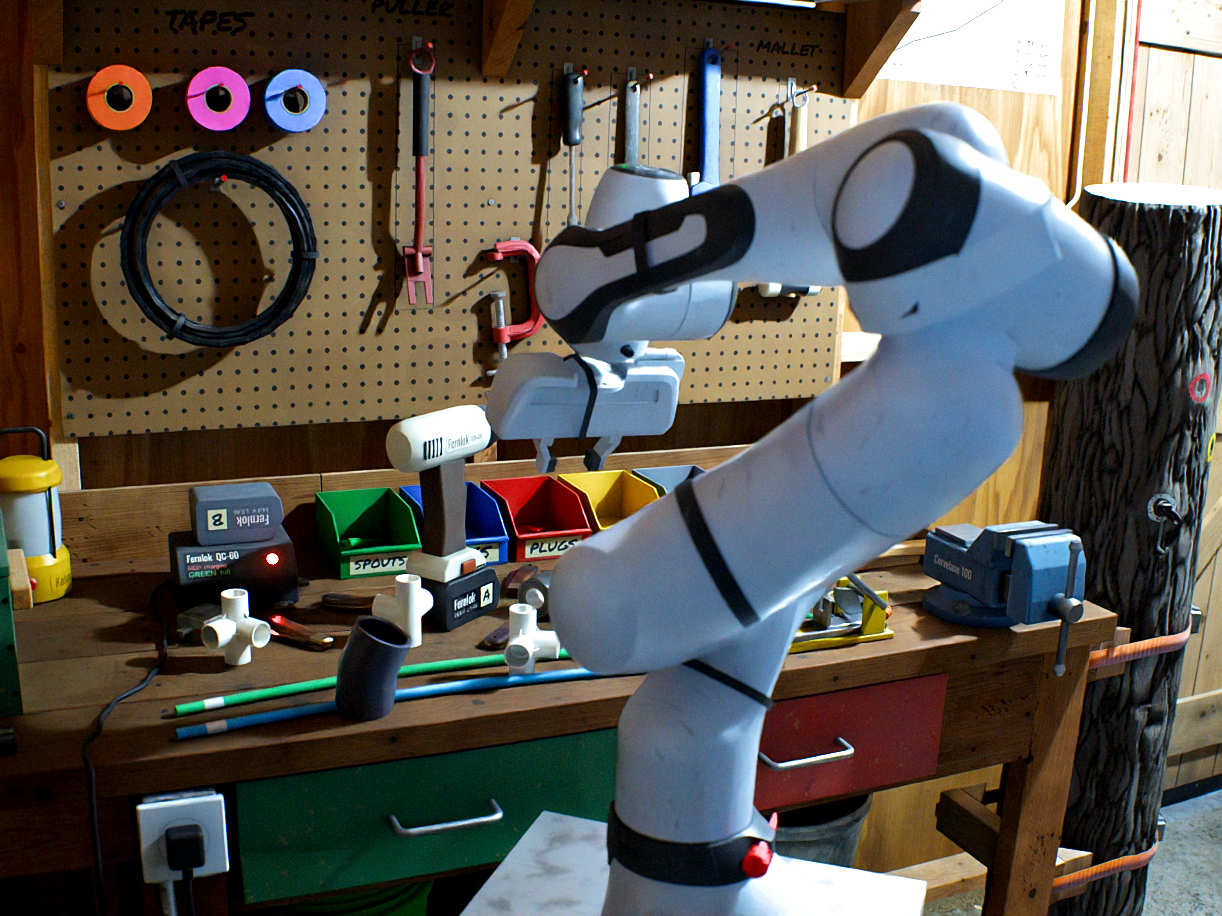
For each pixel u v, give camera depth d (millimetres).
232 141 1698
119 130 1593
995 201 735
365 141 1770
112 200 1652
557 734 1369
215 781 1226
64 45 1581
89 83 1605
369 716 1299
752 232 935
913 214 723
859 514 803
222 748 1224
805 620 1581
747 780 985
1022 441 2507
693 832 970
